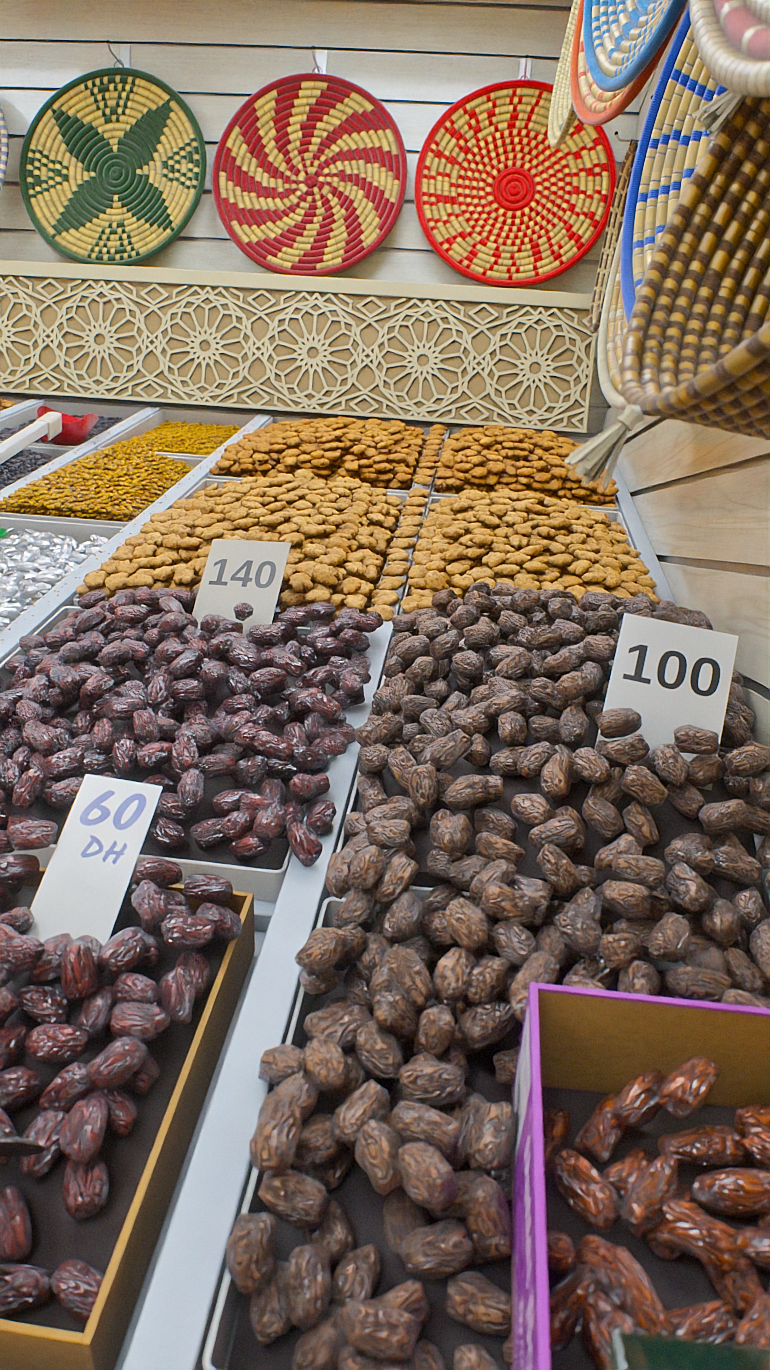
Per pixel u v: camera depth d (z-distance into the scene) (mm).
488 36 2060
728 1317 388
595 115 1340
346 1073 514
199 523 1292
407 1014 537
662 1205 428
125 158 2151
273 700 943
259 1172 501
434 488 1718
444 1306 456
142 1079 527
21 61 2160
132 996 546
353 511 1364
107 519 1445
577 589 1146
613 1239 445
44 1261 464
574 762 741
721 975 551
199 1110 574
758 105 560
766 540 880
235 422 2189
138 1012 535
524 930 581
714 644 791
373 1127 484
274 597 1080
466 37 2065
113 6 2123
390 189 2085
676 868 634
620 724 743
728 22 489
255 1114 521
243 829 726
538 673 854
